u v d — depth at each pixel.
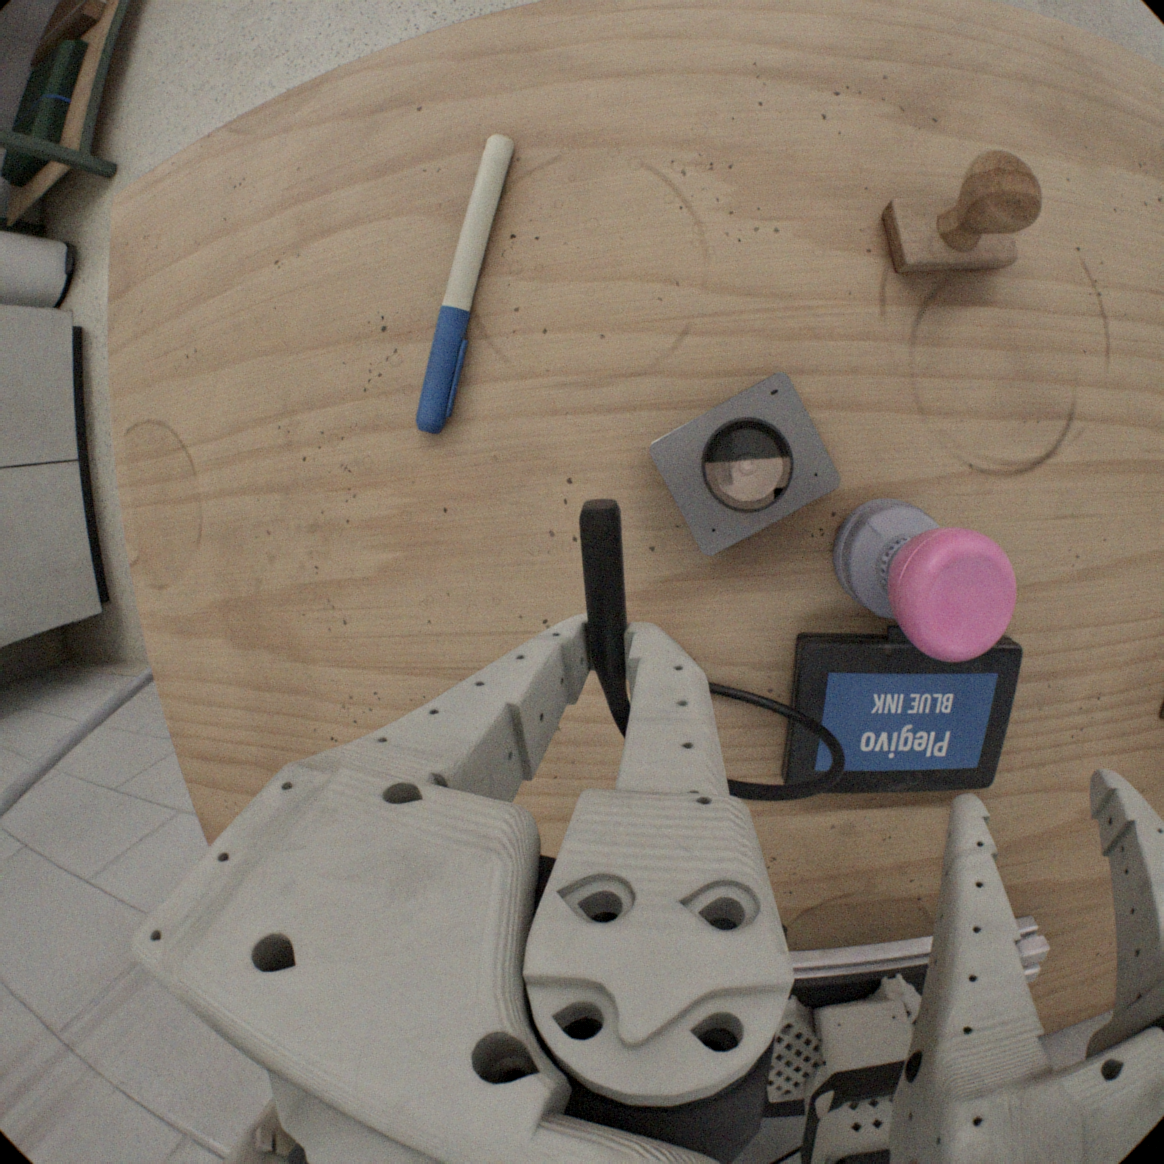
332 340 0.252
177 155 0.250
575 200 0.218
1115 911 0.075
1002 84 0.162
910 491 0.214
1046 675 0.214
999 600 0.140
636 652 0.101
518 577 0.256
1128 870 0.076
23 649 1.405
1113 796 0.089
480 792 0.081
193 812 0.707
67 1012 0.309
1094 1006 0.235
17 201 1.103
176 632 0.310
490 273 0.232
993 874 0.083
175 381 0.276
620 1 0.192
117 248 0.270
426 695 0.278
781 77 0.188
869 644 0.214
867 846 0.247
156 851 0.602
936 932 0.086
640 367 0.228
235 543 0.286
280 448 0.269
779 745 0.247
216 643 0.303
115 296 0.277
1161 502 0.184
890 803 0.241
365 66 0.220
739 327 0.216
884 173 0.189
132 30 1.085
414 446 0.254
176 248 0.261
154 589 0.308
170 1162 0.201
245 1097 0.285
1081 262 0.174
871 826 0.245
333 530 0.271
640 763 0.074
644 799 0.055
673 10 0.188
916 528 0.193
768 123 0.194
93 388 1.343
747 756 0.251
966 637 0.144
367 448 0.259
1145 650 0.198
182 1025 0.342
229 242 0.253
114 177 1.200
